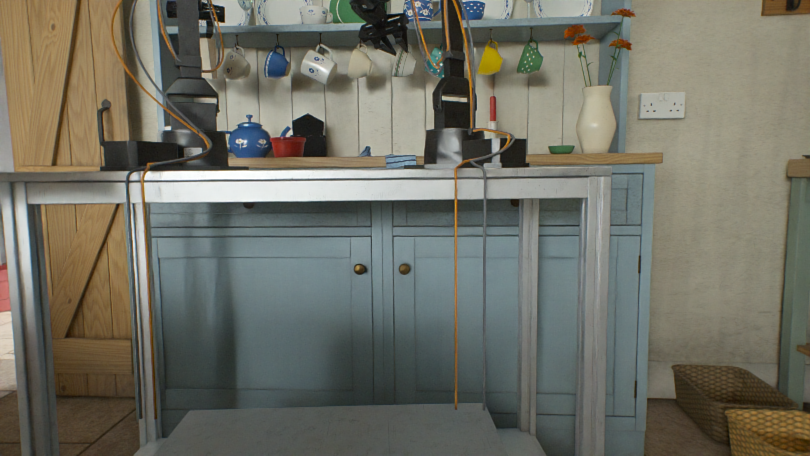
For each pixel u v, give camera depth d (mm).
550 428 1622
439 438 1226
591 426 1011
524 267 1423
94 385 2094
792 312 1884
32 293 952
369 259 1590
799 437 1634
